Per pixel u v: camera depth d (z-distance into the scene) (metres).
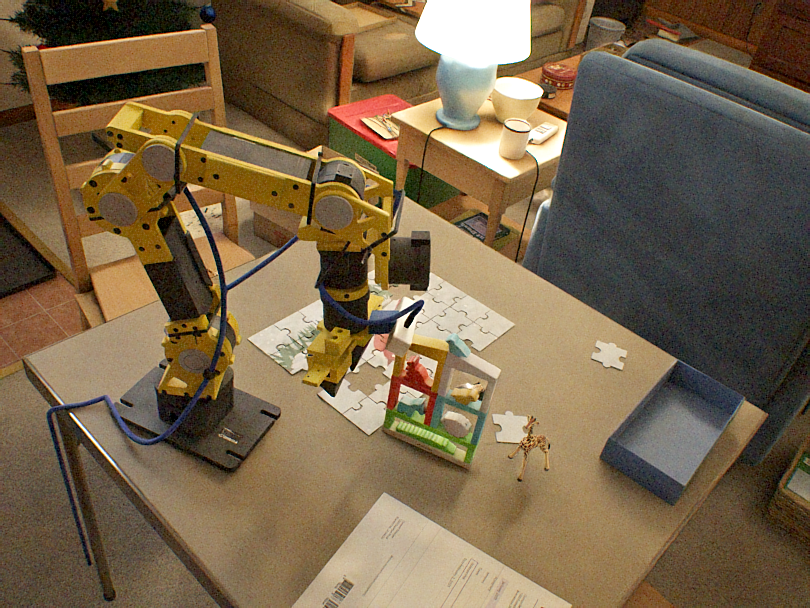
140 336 1.154
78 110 1.477
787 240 1.447
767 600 1.734
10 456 1.776
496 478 1.025
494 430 1.095
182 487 0.946
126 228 0.804
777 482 2.039
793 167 1.358
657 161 1.566
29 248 2.412
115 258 2.439
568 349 1.267
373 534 0.928
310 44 2.884
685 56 1.527
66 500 1.703
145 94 2.494
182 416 0.925
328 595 0.856
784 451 2.138
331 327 0.883
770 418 1.756
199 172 0.755
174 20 2.599
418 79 3.355
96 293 1.621
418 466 1.023
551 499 1.009
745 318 1.623
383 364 1.172
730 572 1.785
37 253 2.381
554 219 1.887
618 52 3.287
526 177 2.144
